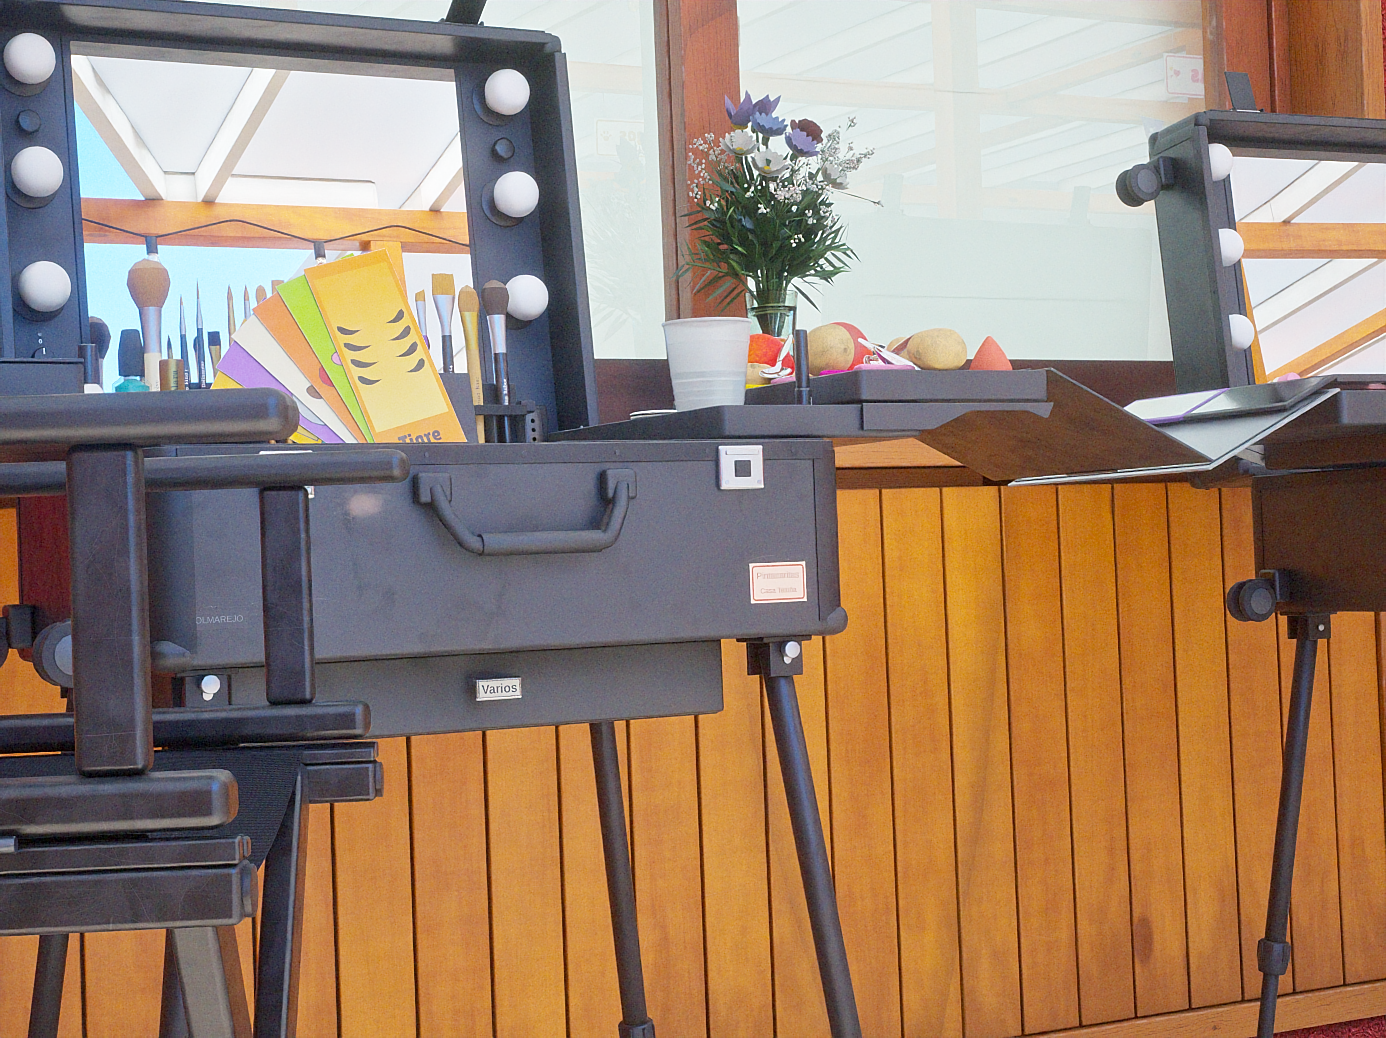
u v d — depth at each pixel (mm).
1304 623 2739
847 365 2079
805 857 1935
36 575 1978
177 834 1320
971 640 2977
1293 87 3449
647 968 2738
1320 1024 3218
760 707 2835
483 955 2640
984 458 2392
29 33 2160
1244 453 2690
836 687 2877
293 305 1841
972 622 2979
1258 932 3186
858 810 2886
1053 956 3020
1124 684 3092
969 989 2956
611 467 1831
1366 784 3291
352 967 2565
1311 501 2671
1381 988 3273
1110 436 2185
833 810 2869
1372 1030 3297
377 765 1454
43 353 2150
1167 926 3112
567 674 1896
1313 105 3414
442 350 2232
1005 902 2987
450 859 2624
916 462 2905
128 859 944
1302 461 2634
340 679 1805
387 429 1844
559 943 2685
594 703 1906
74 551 952
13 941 2393
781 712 1938
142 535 958
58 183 2152
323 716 1442
